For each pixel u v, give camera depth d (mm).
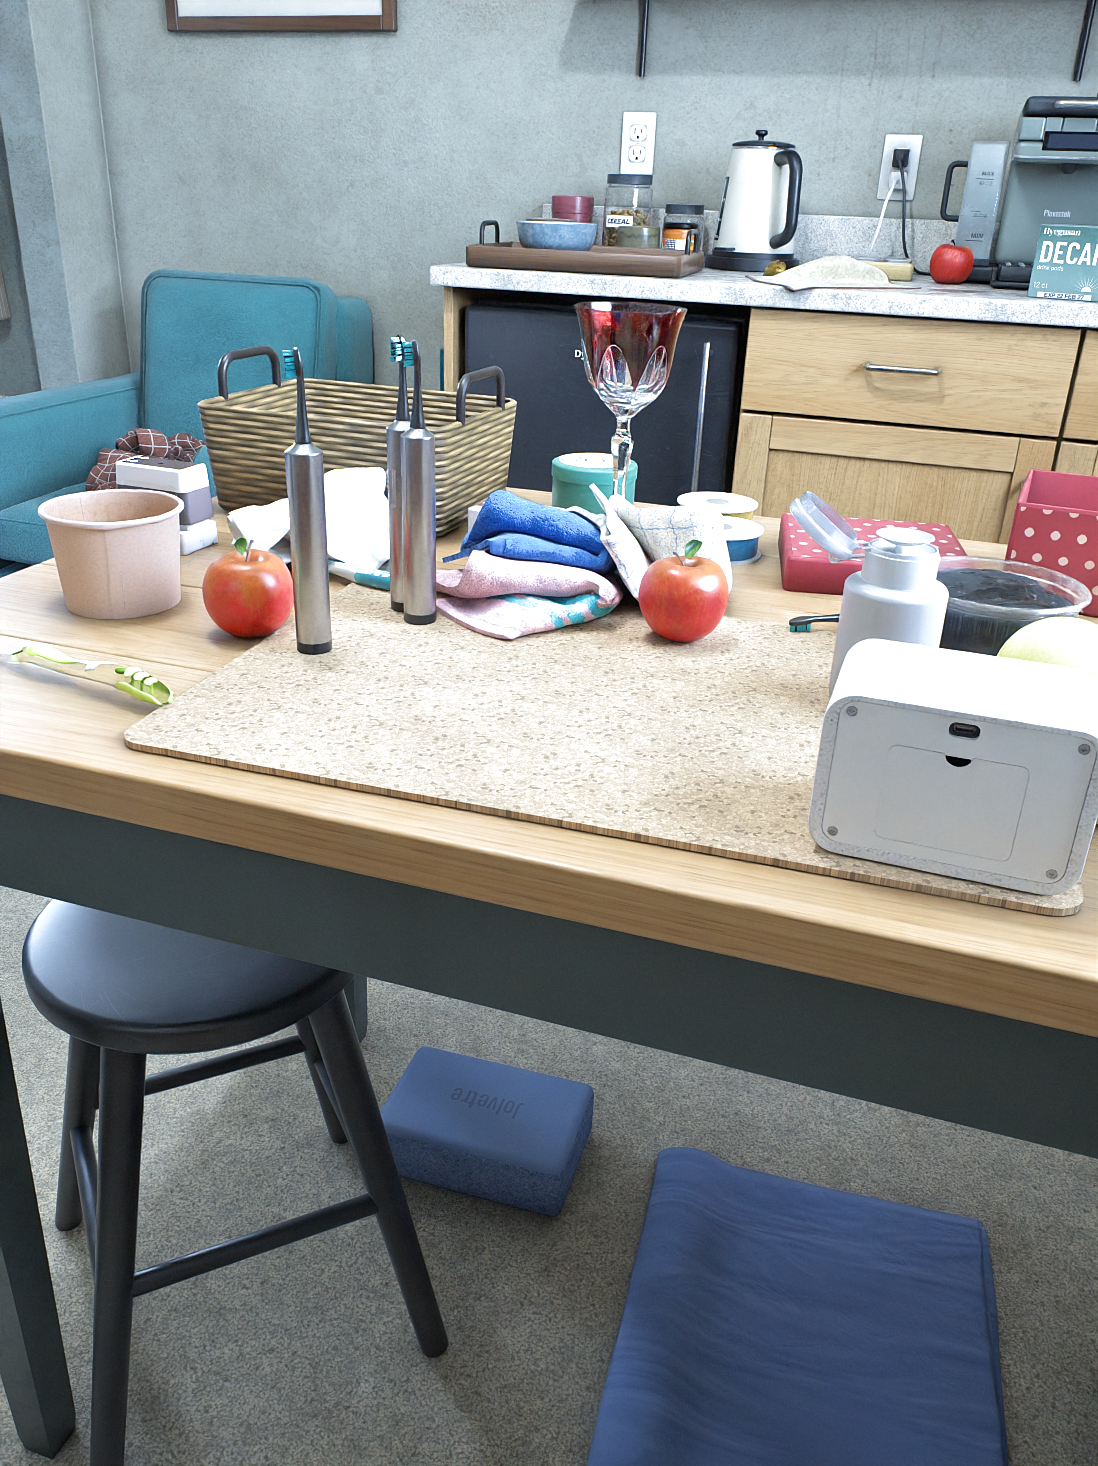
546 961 623
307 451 698
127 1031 876
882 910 511
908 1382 1109
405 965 657
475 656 759
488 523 847
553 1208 1269
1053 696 515
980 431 1870
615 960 608
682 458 2044
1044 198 1994
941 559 922
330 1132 1360
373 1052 1517
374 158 2569
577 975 620
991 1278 1228
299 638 749
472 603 838
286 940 680
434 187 2552
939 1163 1376
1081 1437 1074
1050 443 1816
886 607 659
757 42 2243
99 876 710
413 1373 1109
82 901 724
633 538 853
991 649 726
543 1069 1499
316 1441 1046
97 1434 984
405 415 779
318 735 642
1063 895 519
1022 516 885
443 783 596
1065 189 1979
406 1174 1314
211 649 767
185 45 2605
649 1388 1073
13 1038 1518
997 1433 1067
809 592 923
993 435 1841
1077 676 538
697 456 1990
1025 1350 1154
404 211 2595
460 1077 1373
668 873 533
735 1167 1344
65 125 2635
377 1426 1060
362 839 567
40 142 2597
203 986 923
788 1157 1376
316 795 589
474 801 580
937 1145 1402
